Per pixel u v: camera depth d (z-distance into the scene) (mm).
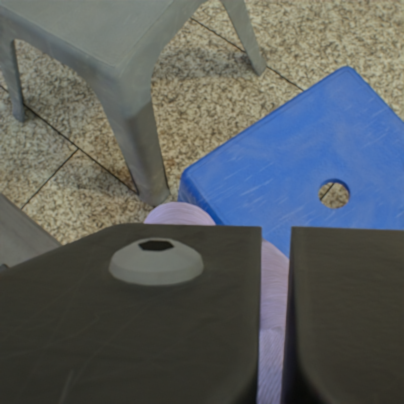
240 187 717
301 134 734
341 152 724
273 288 163
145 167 954
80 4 821
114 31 801
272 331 81
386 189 705
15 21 827
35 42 837
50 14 818
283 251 688
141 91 841
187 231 52
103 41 796
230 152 730
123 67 786
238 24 965
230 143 735
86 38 798
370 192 705
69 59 816
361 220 694
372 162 717
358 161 719
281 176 719
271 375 72
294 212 703
